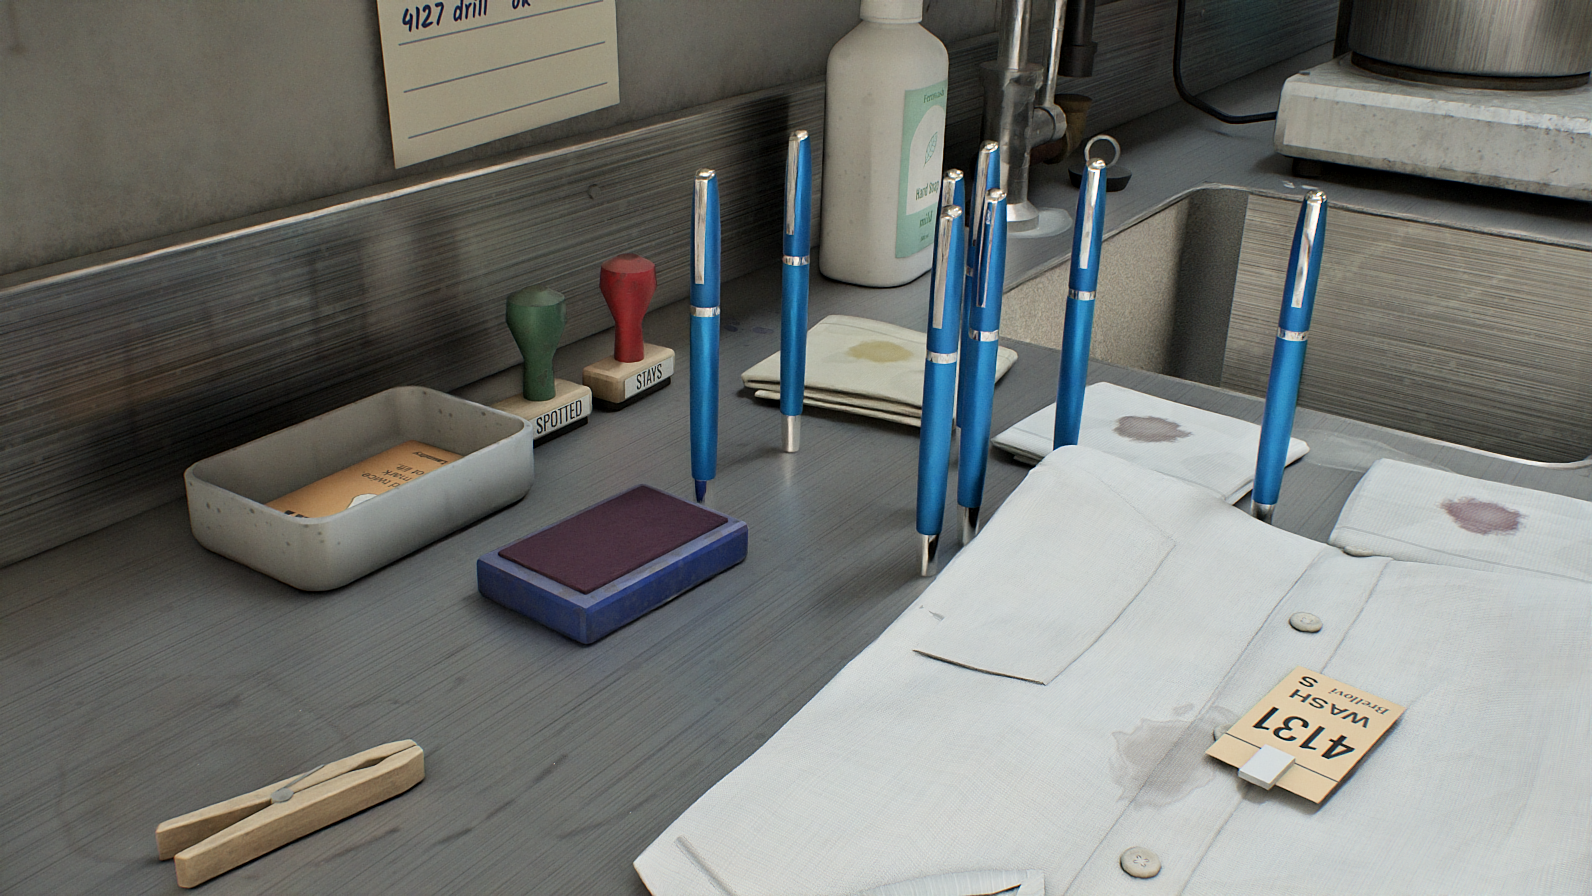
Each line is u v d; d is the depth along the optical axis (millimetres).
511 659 511
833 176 869
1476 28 1077
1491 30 1074
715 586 560
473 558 574
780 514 615
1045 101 1029
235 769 452
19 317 536
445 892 407
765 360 743
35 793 440
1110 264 1020
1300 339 568
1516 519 613
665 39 816
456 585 555
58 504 567
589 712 484
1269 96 1444
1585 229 1046
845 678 481
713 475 601
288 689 491
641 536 556
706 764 461
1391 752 457
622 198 787
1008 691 468
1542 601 509
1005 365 745
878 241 870
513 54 720
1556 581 522
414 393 646
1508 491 639
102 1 554
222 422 617
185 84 589
